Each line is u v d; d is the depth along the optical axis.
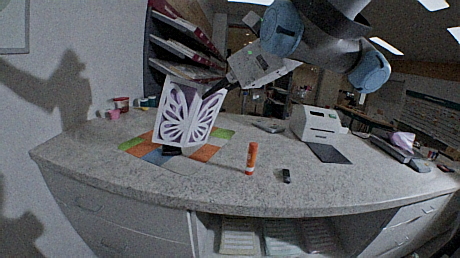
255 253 0.538
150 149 0.438
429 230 0.490
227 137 0.583
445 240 0.603
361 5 0.072
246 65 0.231
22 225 0.219
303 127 0.603
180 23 0.953
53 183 0.354
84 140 0.433
